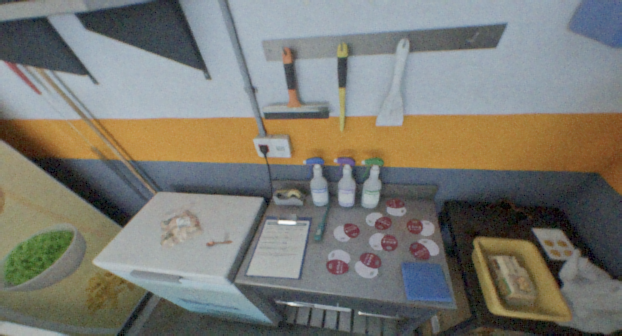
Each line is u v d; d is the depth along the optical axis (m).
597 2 0.420
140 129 0.903
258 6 0.540
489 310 0.630
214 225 0.931
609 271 0.689
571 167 0.746
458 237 0.805
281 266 0.781
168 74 0.706
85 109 0.866
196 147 0.934
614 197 0.694
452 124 0.694
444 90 0.622
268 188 1.072
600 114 0.610
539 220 0.826
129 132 0.925
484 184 0.857
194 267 0.801
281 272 0.765
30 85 0.773
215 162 0.987
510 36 0.513
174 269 0.802
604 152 0.690
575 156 0.714
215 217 0.962
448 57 0.562
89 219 1.226
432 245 0.790
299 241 0.847
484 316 0.625
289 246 0.835
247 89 0.684
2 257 0.933
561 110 0.617
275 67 0.642
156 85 0.742
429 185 0.896
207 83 0.710
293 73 0.612
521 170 0.784
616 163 0.697
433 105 0.658
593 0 0.428
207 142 0.903
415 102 0.659
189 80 0.711
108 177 1.203
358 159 0.855
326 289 0.716
